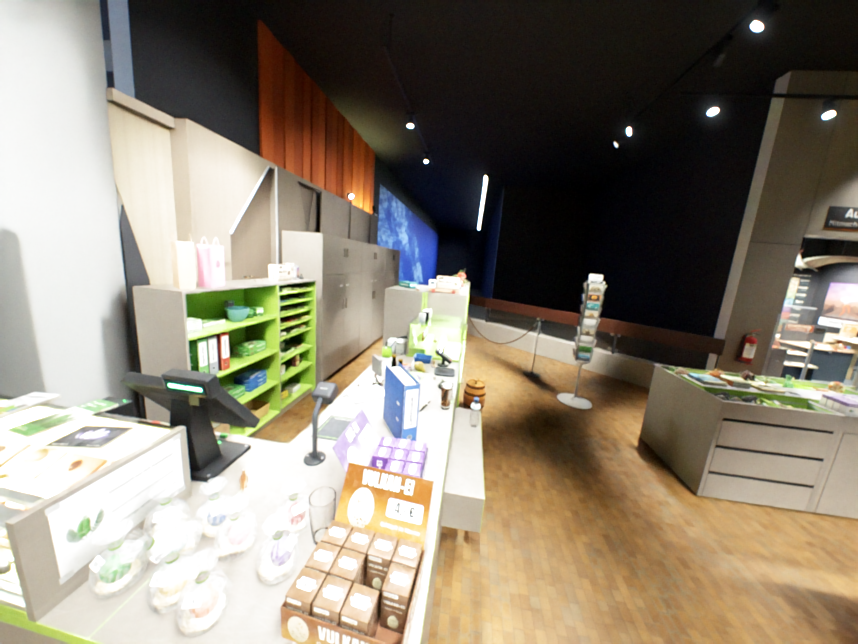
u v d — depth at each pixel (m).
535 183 9.170
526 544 1.911
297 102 4.312
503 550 1.859
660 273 5.755
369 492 0.839
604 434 3.326
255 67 3.511
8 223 1.599
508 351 6.388
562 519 2.129
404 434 1.294
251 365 3.056
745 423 2.292
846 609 1.633
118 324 2.144
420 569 0.723
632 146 6.037
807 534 2.138
